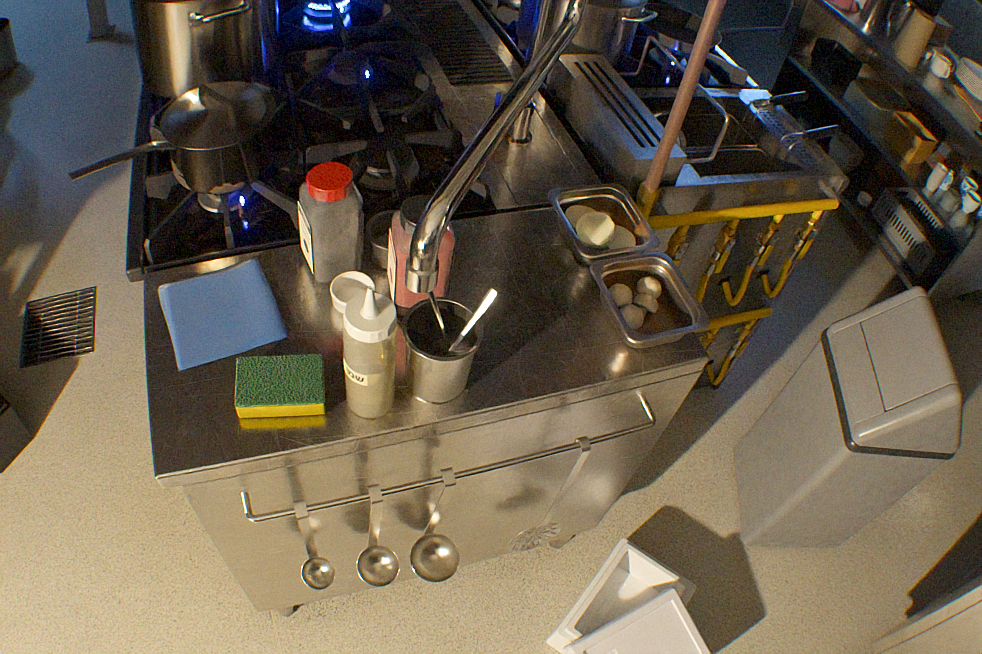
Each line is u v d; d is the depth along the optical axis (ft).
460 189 1.501
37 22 10.967
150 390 3.152
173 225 3.747
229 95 3.796
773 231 4.924
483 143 1.602
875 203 8.832
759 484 6.100
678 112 3.651
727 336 6.574
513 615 5.610
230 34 4.085
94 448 5.919
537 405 3.487
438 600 5.612
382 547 4.217
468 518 4.473
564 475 4.408
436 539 4.458
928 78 7.364
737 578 6.025
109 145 8.622
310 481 3.361
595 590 5.377
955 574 6.182
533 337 3.672
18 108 9.057
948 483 6.956
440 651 5.332
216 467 2.980
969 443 7.383
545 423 3.686
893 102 9.297
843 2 8.159
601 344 3.705
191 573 5.387
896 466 4.860
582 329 3.750
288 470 3.202
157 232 3.617
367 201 4.325
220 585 5.375
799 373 5.670
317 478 3.358
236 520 3.462
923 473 4.953
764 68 10.066
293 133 4.574
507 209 4.280
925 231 8.895
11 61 9.573
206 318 3.450
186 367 3.251
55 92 9.375
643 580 5.808
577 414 3.731
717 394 7.335
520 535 4.694
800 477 5.343
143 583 5.234
